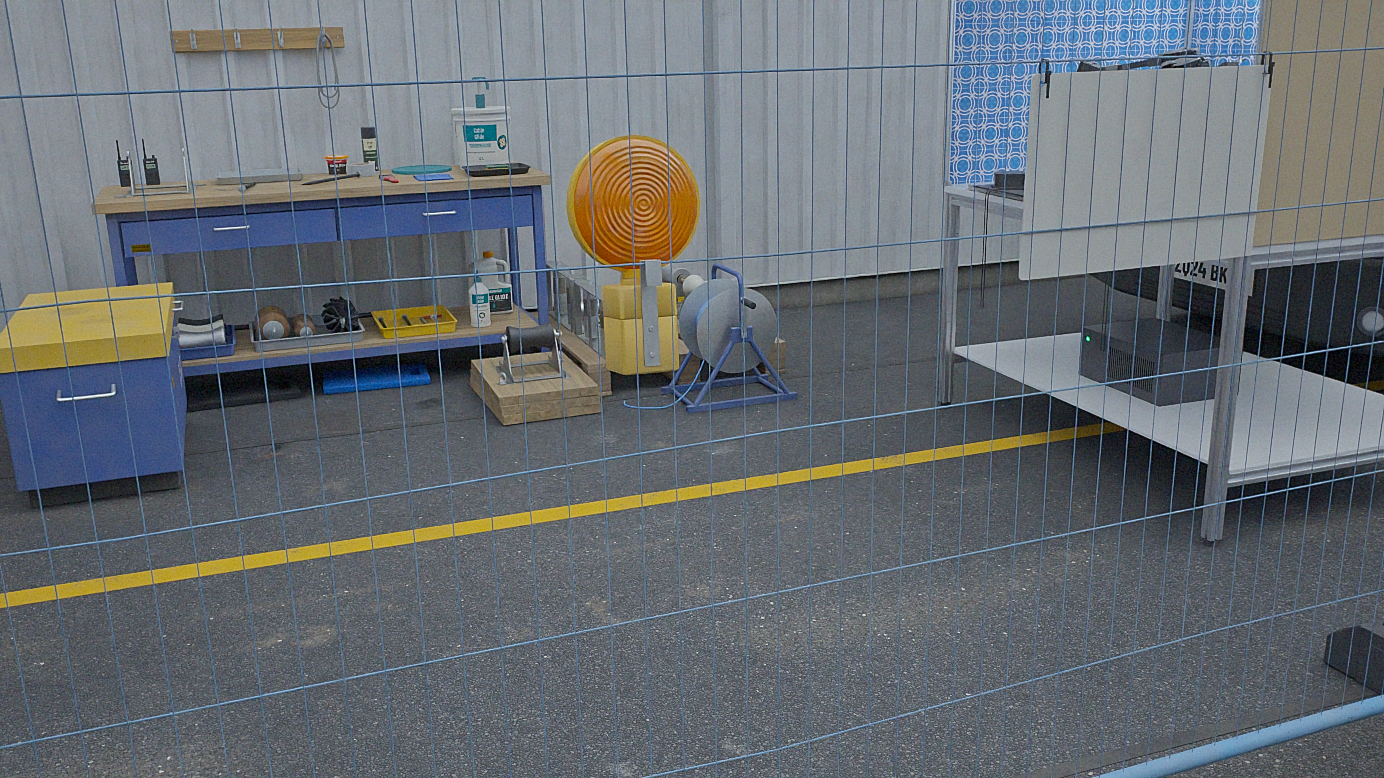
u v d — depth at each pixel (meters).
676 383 5.303
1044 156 1.806
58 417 3.974
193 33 5.297
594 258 1.586
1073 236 1.864
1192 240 1.952
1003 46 4.629
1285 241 3.334
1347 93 3.274
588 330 5.368
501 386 4.922
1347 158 3.331
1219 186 1.943
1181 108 1.869
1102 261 1.897
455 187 5.146
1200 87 1.878
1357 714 2.373
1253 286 4.843
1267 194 3.273
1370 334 4.451
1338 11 3.195
